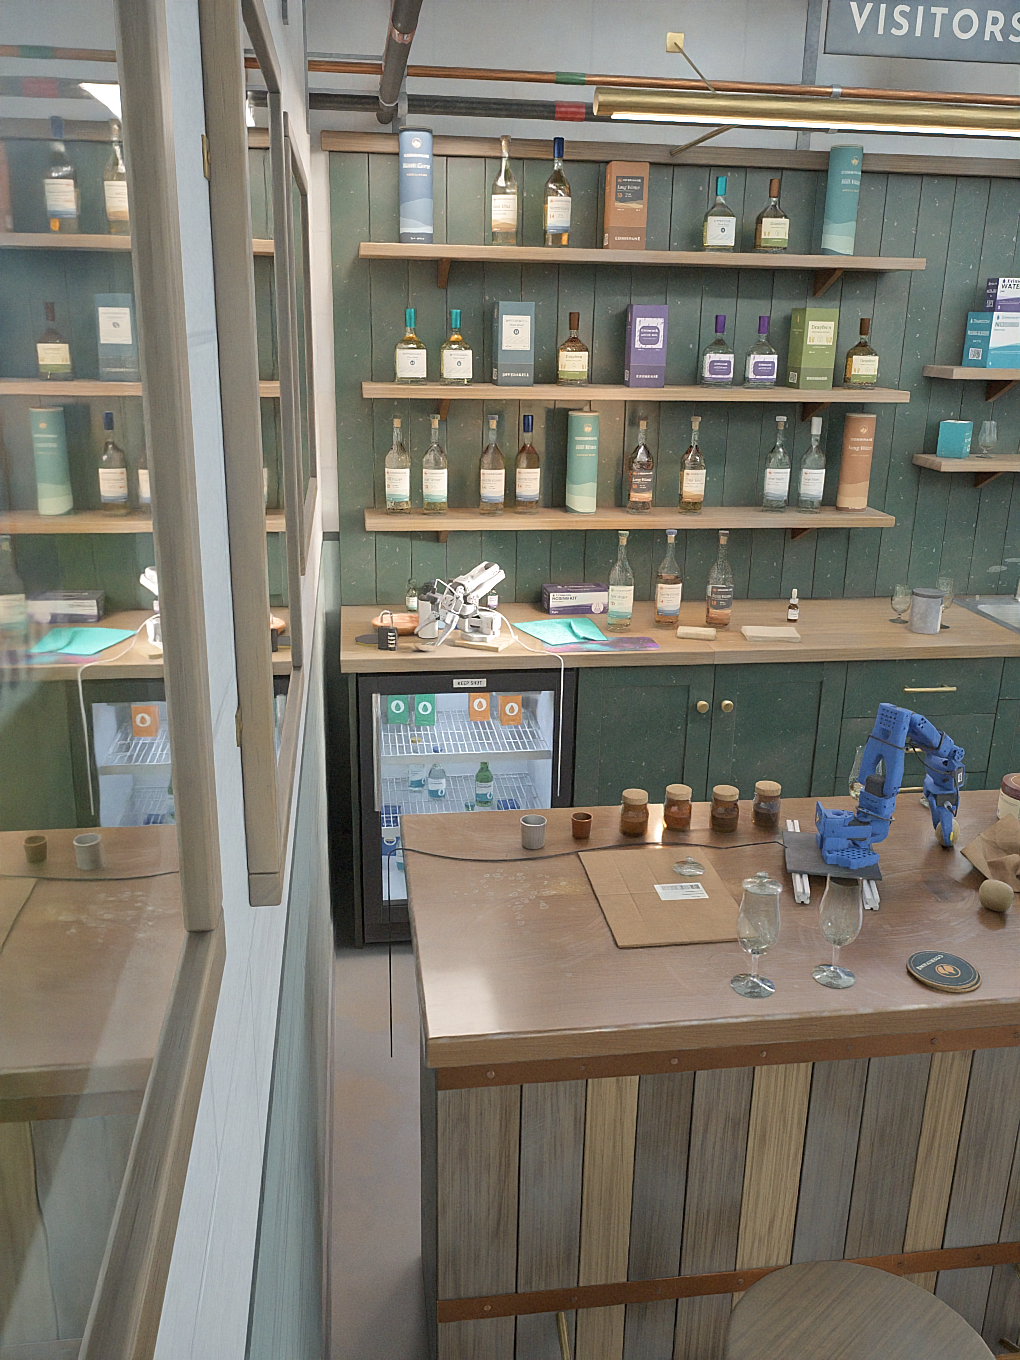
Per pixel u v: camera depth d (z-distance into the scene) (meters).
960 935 1.697
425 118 3.252
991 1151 1.886
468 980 1.558
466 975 1.569
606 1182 1.791
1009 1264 1.970
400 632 3.292
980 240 3.563
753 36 3.310
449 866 1.876
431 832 1.997
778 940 1.673
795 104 2.544
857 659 3.291
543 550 3.661
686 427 3.607
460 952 1.625
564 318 3.454
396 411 3.466
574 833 1.988
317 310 3.365
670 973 1.584
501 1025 1.461
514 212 3.219
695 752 3.350
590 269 3.422
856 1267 1.441
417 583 3.635
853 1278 1.425
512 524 3.405
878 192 3.475
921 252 3.548
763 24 3.304
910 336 3.622
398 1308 2.185
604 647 3.224
